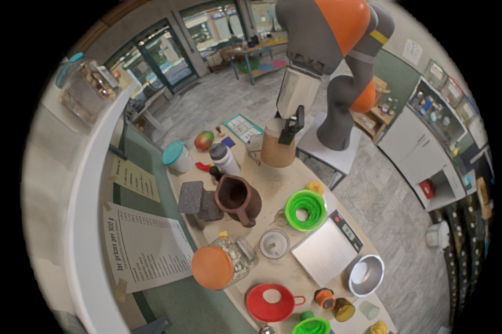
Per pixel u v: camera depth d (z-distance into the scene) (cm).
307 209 45.6
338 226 41.3
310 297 38.0
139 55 398.0
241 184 42.2
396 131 88.4
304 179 52.3
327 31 7.5
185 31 138.2
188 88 288.1
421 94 33.2
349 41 7.9
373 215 113.5
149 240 26.1
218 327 22.8
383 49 42.5
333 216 43.1
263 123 177.4
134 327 7.8
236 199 52.0
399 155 101.7
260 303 37.6
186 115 229.4
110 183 21.3
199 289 29.8
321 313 34.6
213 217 47.4
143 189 35.1
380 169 125.7
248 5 118.3
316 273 37.2
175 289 22.9
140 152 43.6
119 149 28.0
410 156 85.8
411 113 56.6
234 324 27.8
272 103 189.8
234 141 65.0
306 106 21.1
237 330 26.2
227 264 26.3
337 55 11.2
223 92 231.2
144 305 13.0
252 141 50.3
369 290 29.6
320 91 185.3
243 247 38.0
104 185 18.9
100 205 15.8
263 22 560.1
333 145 70.7
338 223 41.9
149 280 18.3
